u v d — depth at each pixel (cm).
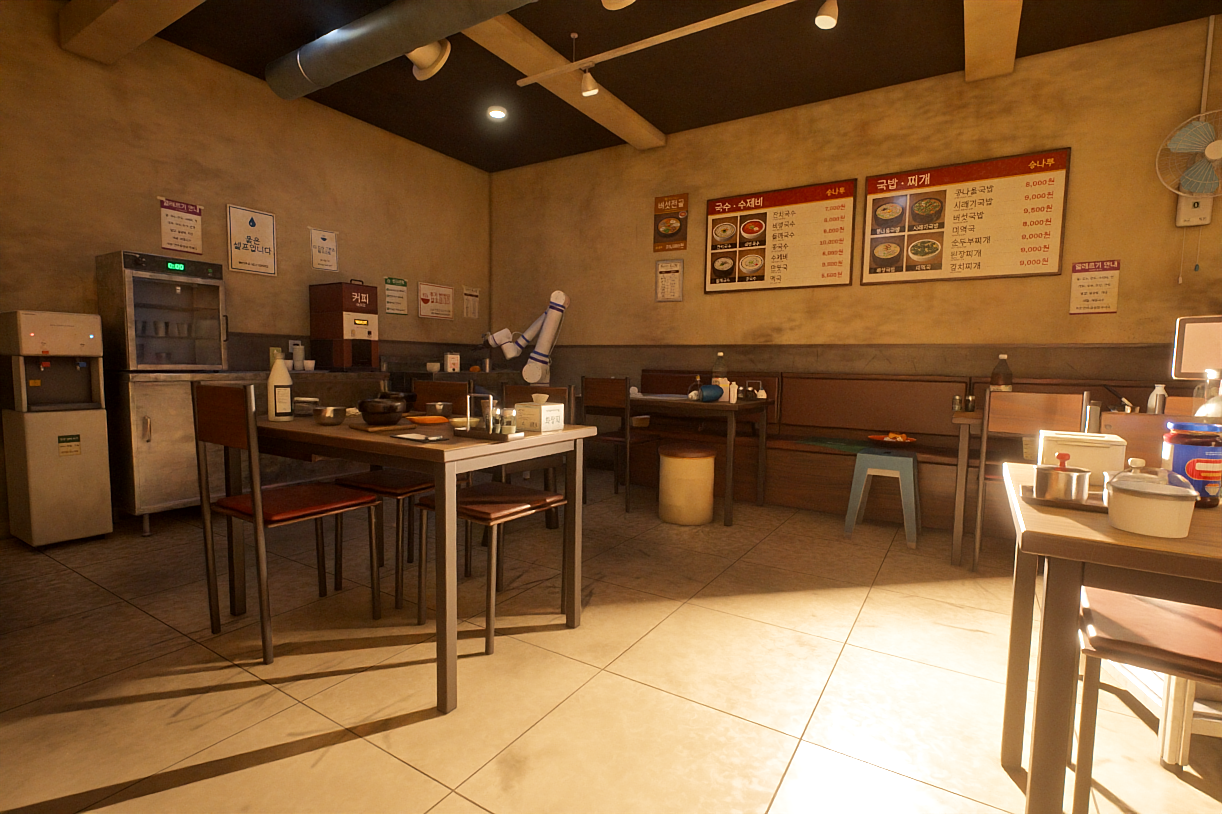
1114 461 109.4
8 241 285.0
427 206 498.7
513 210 547.3
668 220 462.3
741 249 430.0
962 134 354.3
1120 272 319.3
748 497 399.2
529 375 448.2
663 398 374.5
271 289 392.5
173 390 302.0
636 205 477.2
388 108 419.8
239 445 171.9
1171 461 96.7
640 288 479.9
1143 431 128.5
